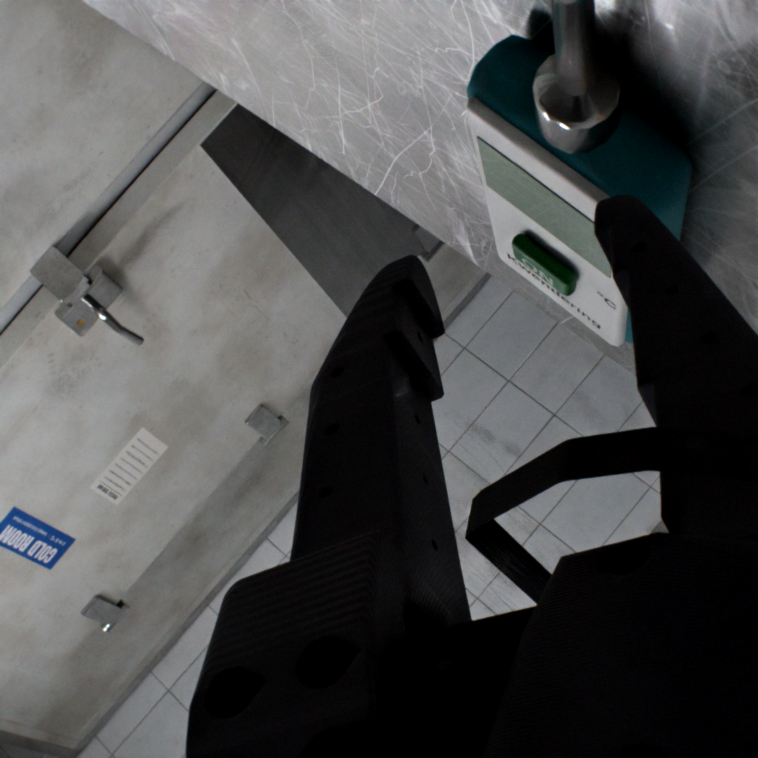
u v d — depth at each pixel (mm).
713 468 114
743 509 121
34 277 2951
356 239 3612
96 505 3448
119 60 2770
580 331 567
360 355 169
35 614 3519
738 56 254
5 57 2545
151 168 2986
